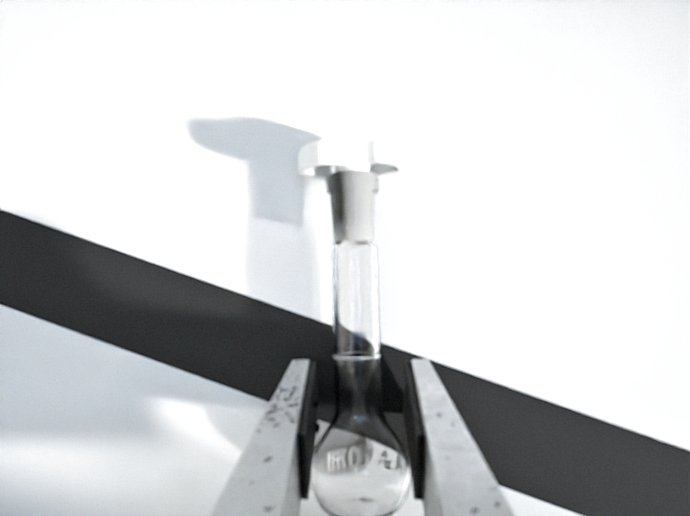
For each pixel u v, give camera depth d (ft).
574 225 0.523
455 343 0.519
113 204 0.544
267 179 0.539
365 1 0.550
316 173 0.490
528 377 0.513
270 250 0.533
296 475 0.385
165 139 0.547
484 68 0.539
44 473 0.525
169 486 0.519
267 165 0.540
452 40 0.543
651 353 0.510
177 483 0.519
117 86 0.554
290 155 0.540
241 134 0.544
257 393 0.521
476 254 0.525
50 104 0.555
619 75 0.533
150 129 0.549
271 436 0.380
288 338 0.524
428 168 0.534
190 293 0.532
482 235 0.526
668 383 0.508
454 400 0.513
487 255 0.524
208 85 0.550
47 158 0.550
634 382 0.509
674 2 0.537
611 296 0.516
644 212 0.521
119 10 0.560
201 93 0.549
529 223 0.525
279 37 0.551
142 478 0.520
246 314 0.528
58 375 0.532
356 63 0.545
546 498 0.503
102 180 0.546
